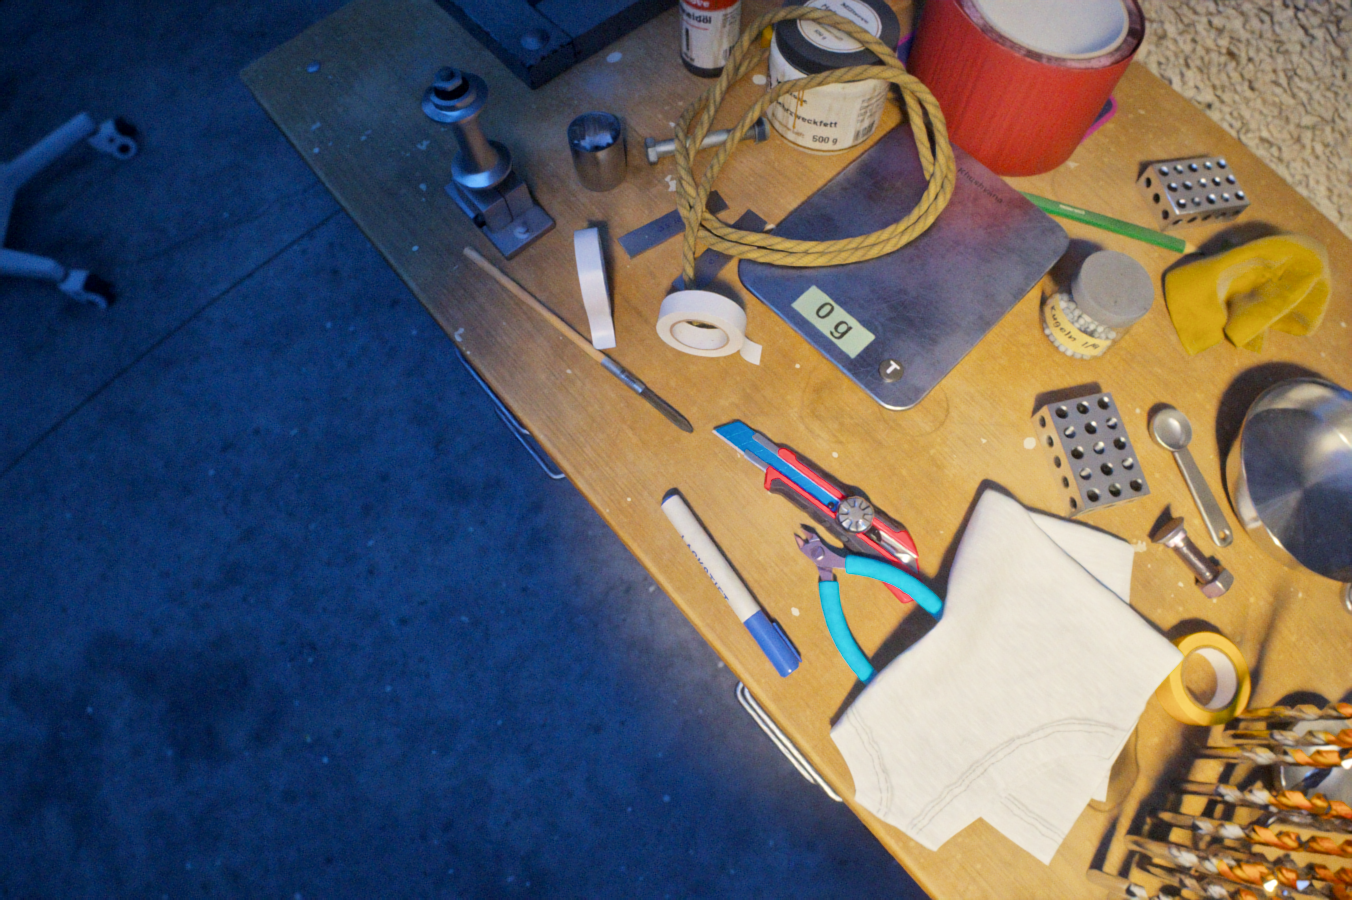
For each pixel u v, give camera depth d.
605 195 0.569
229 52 1.850
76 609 1.354
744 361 0.521
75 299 1.596
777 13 0.498
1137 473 0.464
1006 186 0.548
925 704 0.432
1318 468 0.478
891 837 0.419
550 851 1.219
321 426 1.478
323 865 1.208
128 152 1.715
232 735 1.279
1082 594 0.452
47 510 1.423
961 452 0.497
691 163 0.562
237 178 1.698
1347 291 0.540
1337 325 0.529
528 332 0.530
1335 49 0.475
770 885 1.199
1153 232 0.547
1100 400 0.485
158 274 1.611
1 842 1.194
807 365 0.519
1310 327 0.511
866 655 0.454
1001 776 0.421
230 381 1.515
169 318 1.570
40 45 1.928
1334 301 0.536
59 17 1.969
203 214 1.664
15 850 1.191
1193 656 0.450
